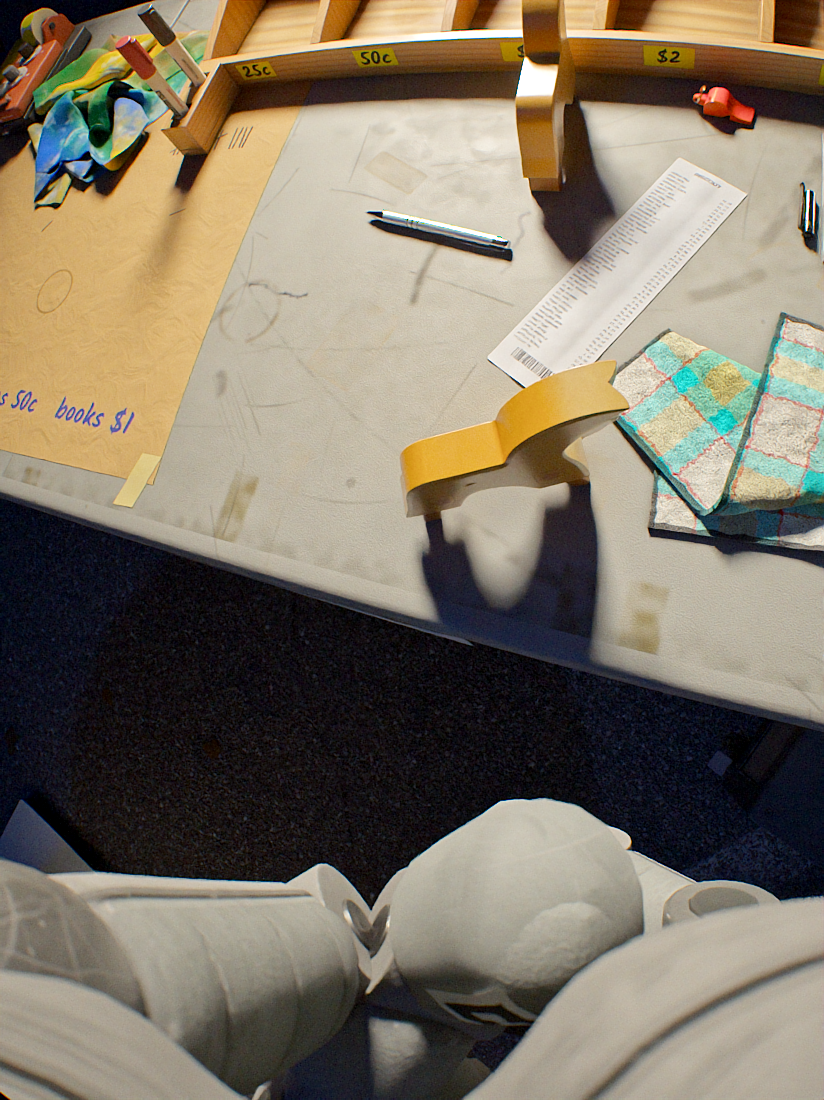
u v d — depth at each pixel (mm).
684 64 459
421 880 70
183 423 545
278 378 525
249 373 535
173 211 613
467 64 532
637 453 428
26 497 590
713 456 405
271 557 492
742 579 391
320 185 560
